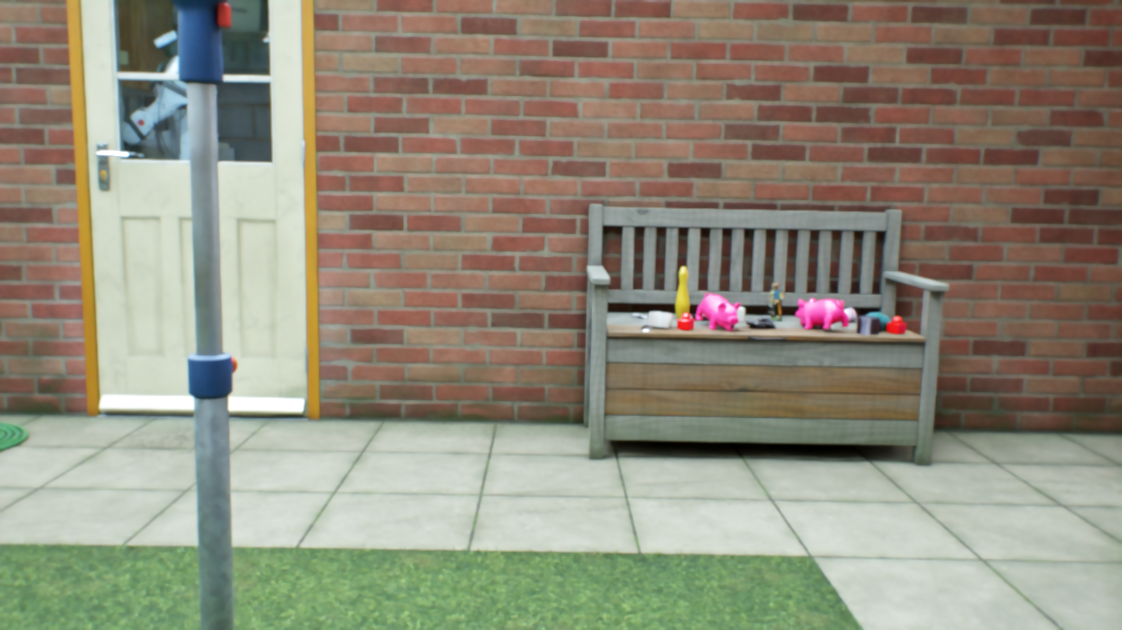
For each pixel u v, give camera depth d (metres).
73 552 2.453
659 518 2.781
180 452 3.346
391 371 3.815
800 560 2.490
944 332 3.810
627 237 3.703
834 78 3.671
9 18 3.619
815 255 3.764
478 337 3.799
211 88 1.350
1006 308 3.798
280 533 2.606
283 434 3.604
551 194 3.724
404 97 3.669
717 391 3.334
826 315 3.336
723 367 3.322
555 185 3.719
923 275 3.778
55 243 3.736
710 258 3.716
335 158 3.699
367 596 2.226
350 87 3.662
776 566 2.450
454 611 2.158
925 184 3.729
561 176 3.714
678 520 2.768
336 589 2.261
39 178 3.701
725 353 3.315
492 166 3.707
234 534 2.593
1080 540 2.682
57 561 2.395
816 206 3.737
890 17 3.641
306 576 2.331
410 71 3.656
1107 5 3.641
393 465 3.242
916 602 2.256
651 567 2.427
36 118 3.670
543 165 3.708
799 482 3.148
